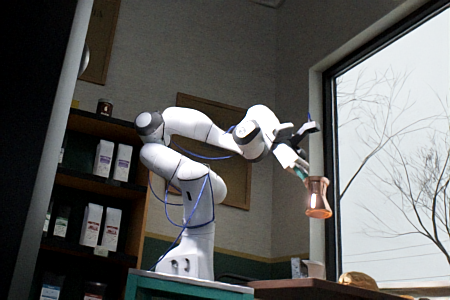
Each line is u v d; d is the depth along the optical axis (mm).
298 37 3697
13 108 267
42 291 2709
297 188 3211
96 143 3376
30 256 236
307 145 3222
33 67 276
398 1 2711
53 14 289
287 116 3564
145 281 1653
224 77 3802
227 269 3229
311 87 3380
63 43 276
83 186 3143
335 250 2915
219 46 3906
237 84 3801
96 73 3584
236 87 3789
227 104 3685
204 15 3995
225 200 3386
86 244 2841
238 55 3908
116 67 3649
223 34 3959
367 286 1751
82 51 304
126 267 2995
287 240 3174
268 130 1928
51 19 288
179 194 3353
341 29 3176
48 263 3014
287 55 3793
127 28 3800
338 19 3238
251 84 3826
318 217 1629
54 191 3192
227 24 4006
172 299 1929
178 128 2128
